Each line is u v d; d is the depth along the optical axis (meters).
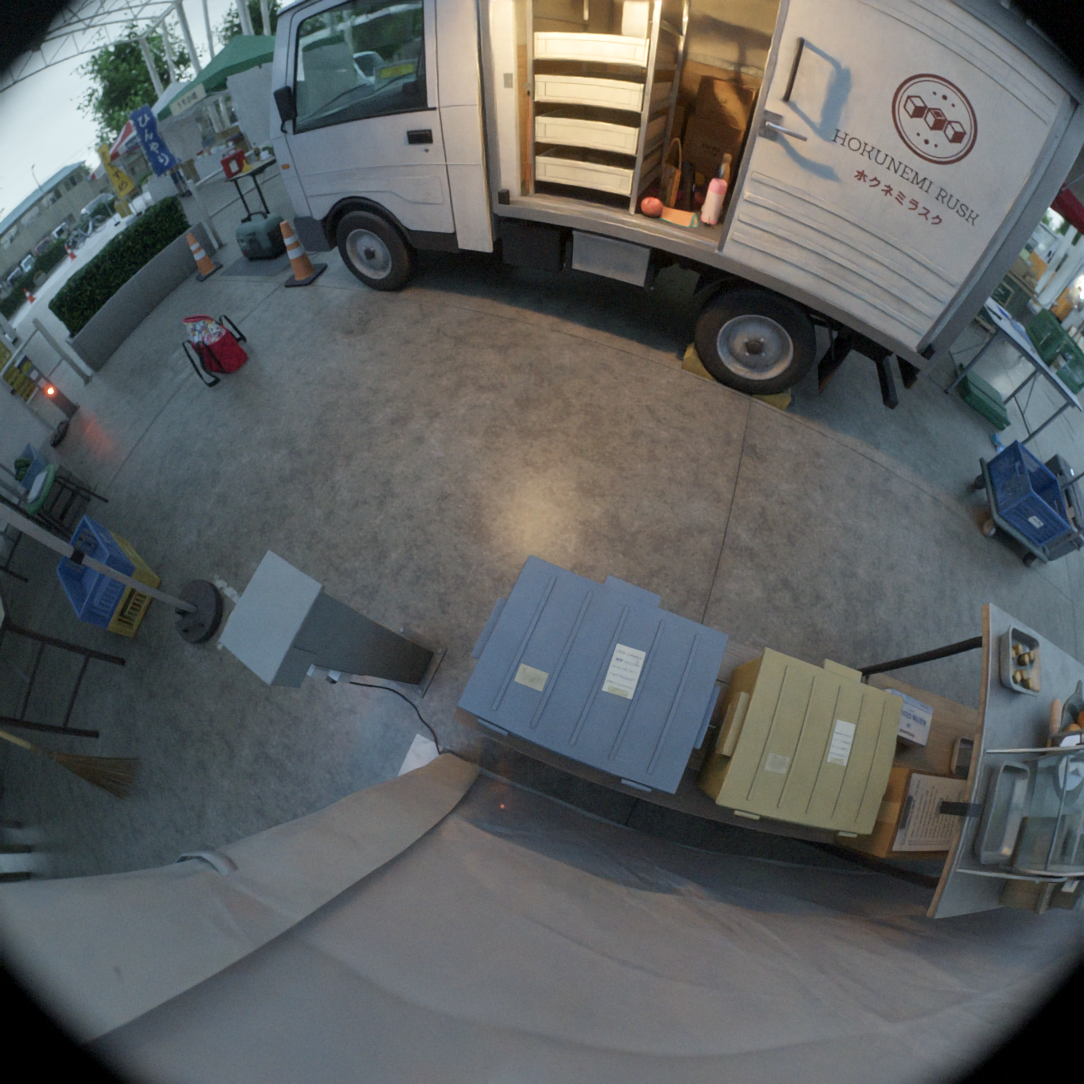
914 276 0.809
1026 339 1.229
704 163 1.518
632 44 0.667
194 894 0.134
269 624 0.518
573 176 1.195
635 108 0.874
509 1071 0.104
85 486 1.469
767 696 0.569
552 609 0.641
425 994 0.170
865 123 0.525
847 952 0.300
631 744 0.547
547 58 0.790
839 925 0.406
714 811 0.607
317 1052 0.073
